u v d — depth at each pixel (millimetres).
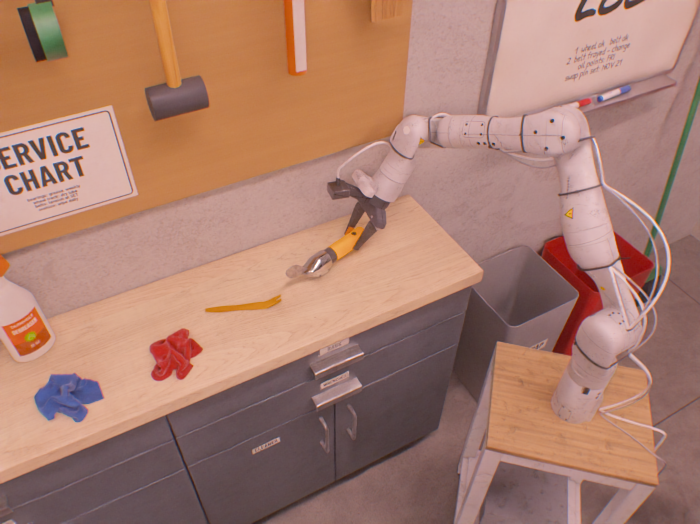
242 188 1367
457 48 1411
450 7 1324
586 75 1677
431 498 1942
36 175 1089
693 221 2799
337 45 1226
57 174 1108
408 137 1291
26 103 1000
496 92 1543
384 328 1436
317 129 1341
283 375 1354
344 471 1863
